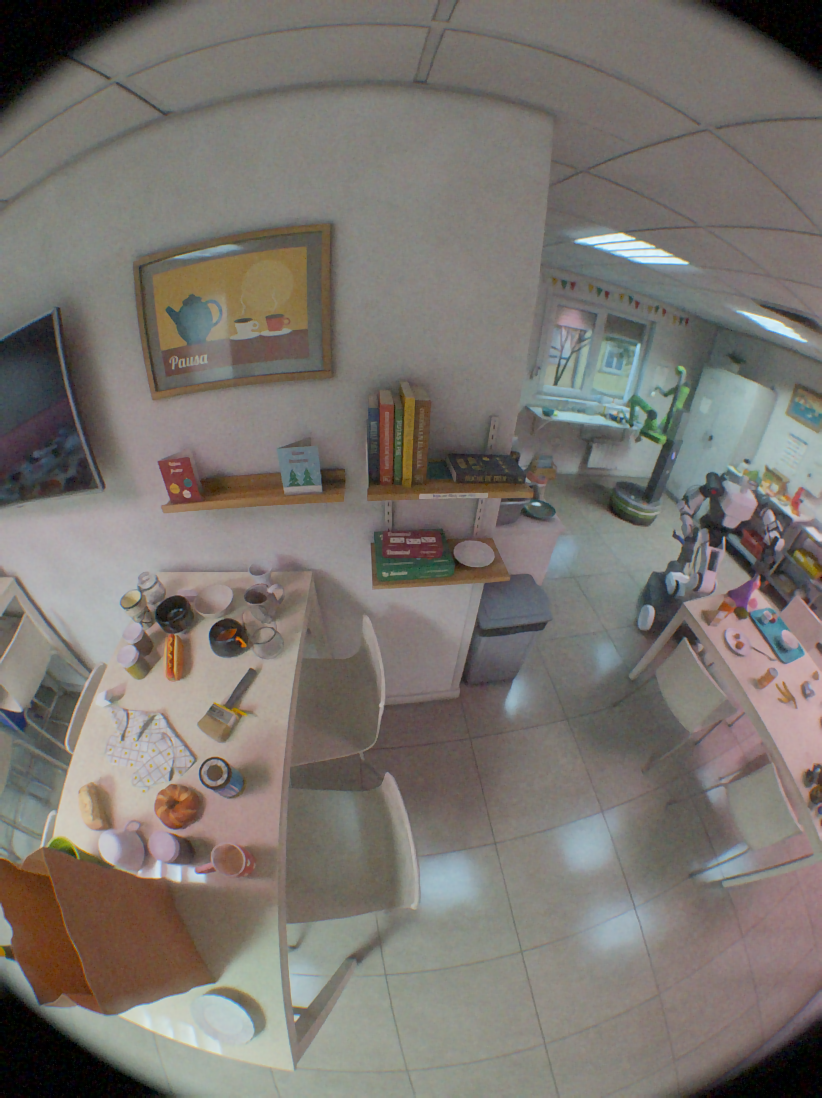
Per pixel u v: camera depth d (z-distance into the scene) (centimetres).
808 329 124.6
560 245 188.5
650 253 147.5
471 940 90.9
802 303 96.2
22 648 83.1
